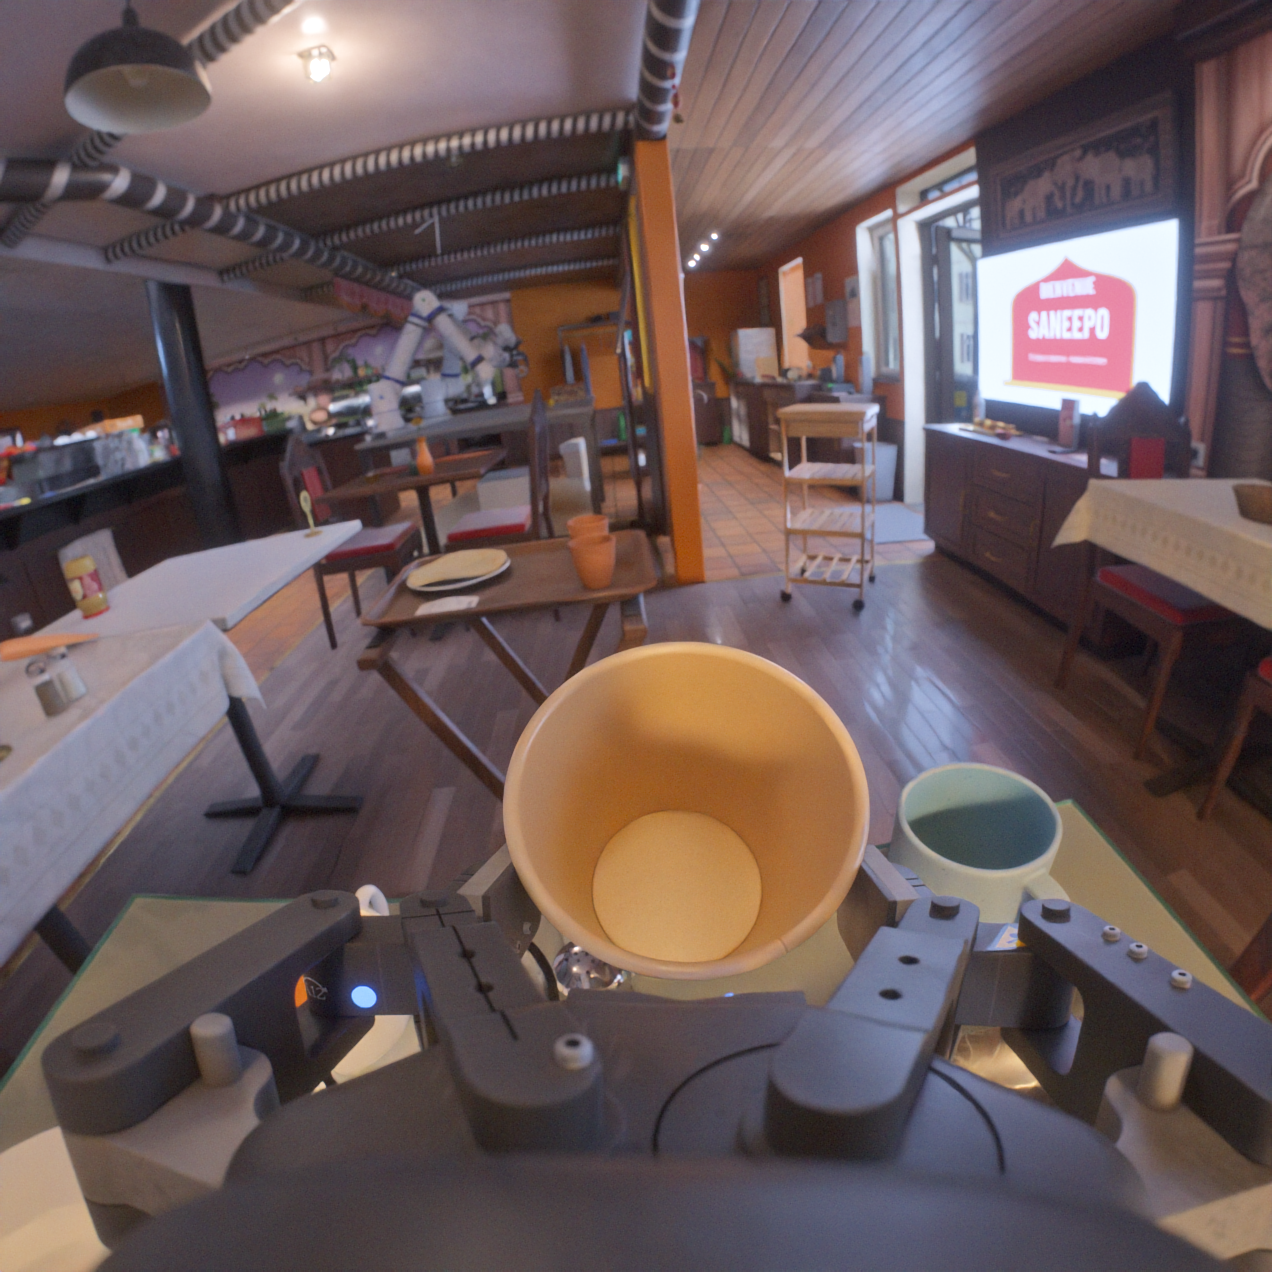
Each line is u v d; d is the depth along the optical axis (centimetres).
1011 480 233.8
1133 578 147.1
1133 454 149.1
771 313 684.2
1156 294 162.5
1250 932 88.8
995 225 243.8
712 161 296.1
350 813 163.0
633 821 21.0
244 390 714.9
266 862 143.9
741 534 382.4
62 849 56.7
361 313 578.8
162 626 100.4
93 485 258.4
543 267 563.0
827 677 210.4
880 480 429.3
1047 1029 7.8
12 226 153.3
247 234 237.6
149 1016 5.1
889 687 199.7
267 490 485.7
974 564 286.6
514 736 195.2
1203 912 96.7
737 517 422.6
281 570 126.0
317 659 268.2
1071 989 7.8
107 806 66.1
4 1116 20.6
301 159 203.8
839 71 183.3
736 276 715.3
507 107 200.5
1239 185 120.5
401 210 309.5
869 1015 5.5
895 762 163.1
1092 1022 6.2
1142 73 136.9
